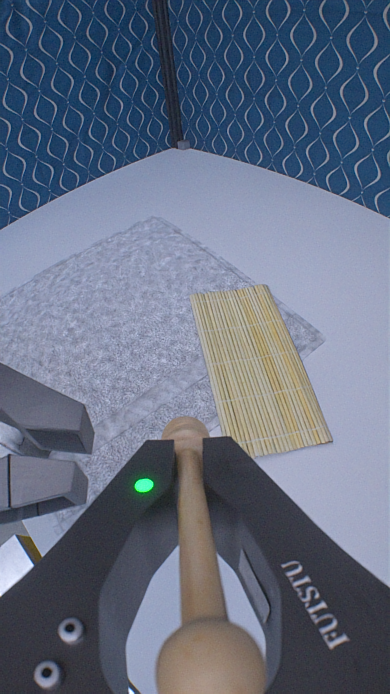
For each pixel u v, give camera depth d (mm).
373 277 443
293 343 376
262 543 54
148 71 643
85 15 453
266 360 366
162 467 79
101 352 403
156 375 373
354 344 374
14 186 635
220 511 70
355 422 315
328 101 468
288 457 304
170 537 77
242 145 706
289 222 547
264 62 493
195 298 425
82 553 53
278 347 371
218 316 407
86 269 513
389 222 535
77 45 495
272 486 69
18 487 73
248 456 81
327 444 306
